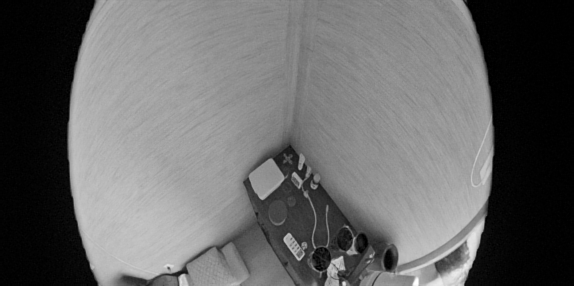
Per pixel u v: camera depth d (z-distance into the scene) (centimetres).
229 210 104.9
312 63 64.0
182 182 57.6
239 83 55.5
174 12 23.6
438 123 21.2
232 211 109.3
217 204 89.0
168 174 49.0
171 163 48.2
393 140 40.9
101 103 11.6
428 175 28.0
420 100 26.3
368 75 42.1
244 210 124.1
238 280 114.2
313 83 69.0
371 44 35.9
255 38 48.8
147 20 17.7
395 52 29.2
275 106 79.1
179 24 26.9
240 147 76.8
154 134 36.6
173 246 73.9
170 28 25.3
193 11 28.0
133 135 28.6
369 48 37.3
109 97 14.7
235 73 51.6
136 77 22.7
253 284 124.1
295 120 95.3
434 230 24.2
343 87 54.4
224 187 84.9
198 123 50.6
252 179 86.5
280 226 79.9
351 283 26.3
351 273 28.1
